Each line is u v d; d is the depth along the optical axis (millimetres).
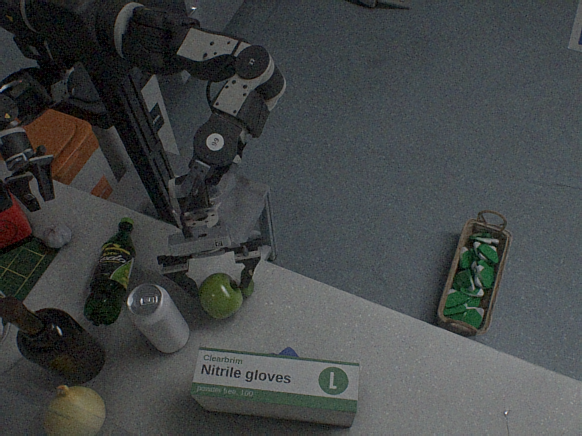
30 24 944
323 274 1950
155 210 1499
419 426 831
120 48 896
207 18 1915
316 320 925
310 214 2084
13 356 911
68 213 1056
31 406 867
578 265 1934
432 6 2689
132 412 856
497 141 2237
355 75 2461
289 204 2111
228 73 864
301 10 2708
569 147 2208
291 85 2442
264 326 923
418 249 1990
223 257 994
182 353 903
